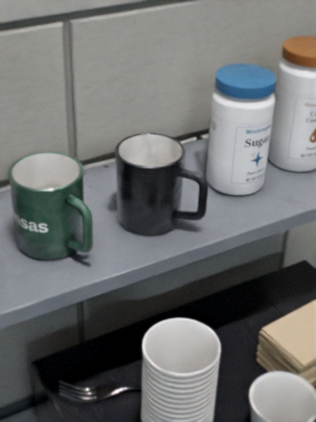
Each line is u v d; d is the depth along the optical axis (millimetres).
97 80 895
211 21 938
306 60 874
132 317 1165
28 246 784
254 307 1065
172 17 903
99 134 940
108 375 946
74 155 944
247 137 860
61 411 894
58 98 879
